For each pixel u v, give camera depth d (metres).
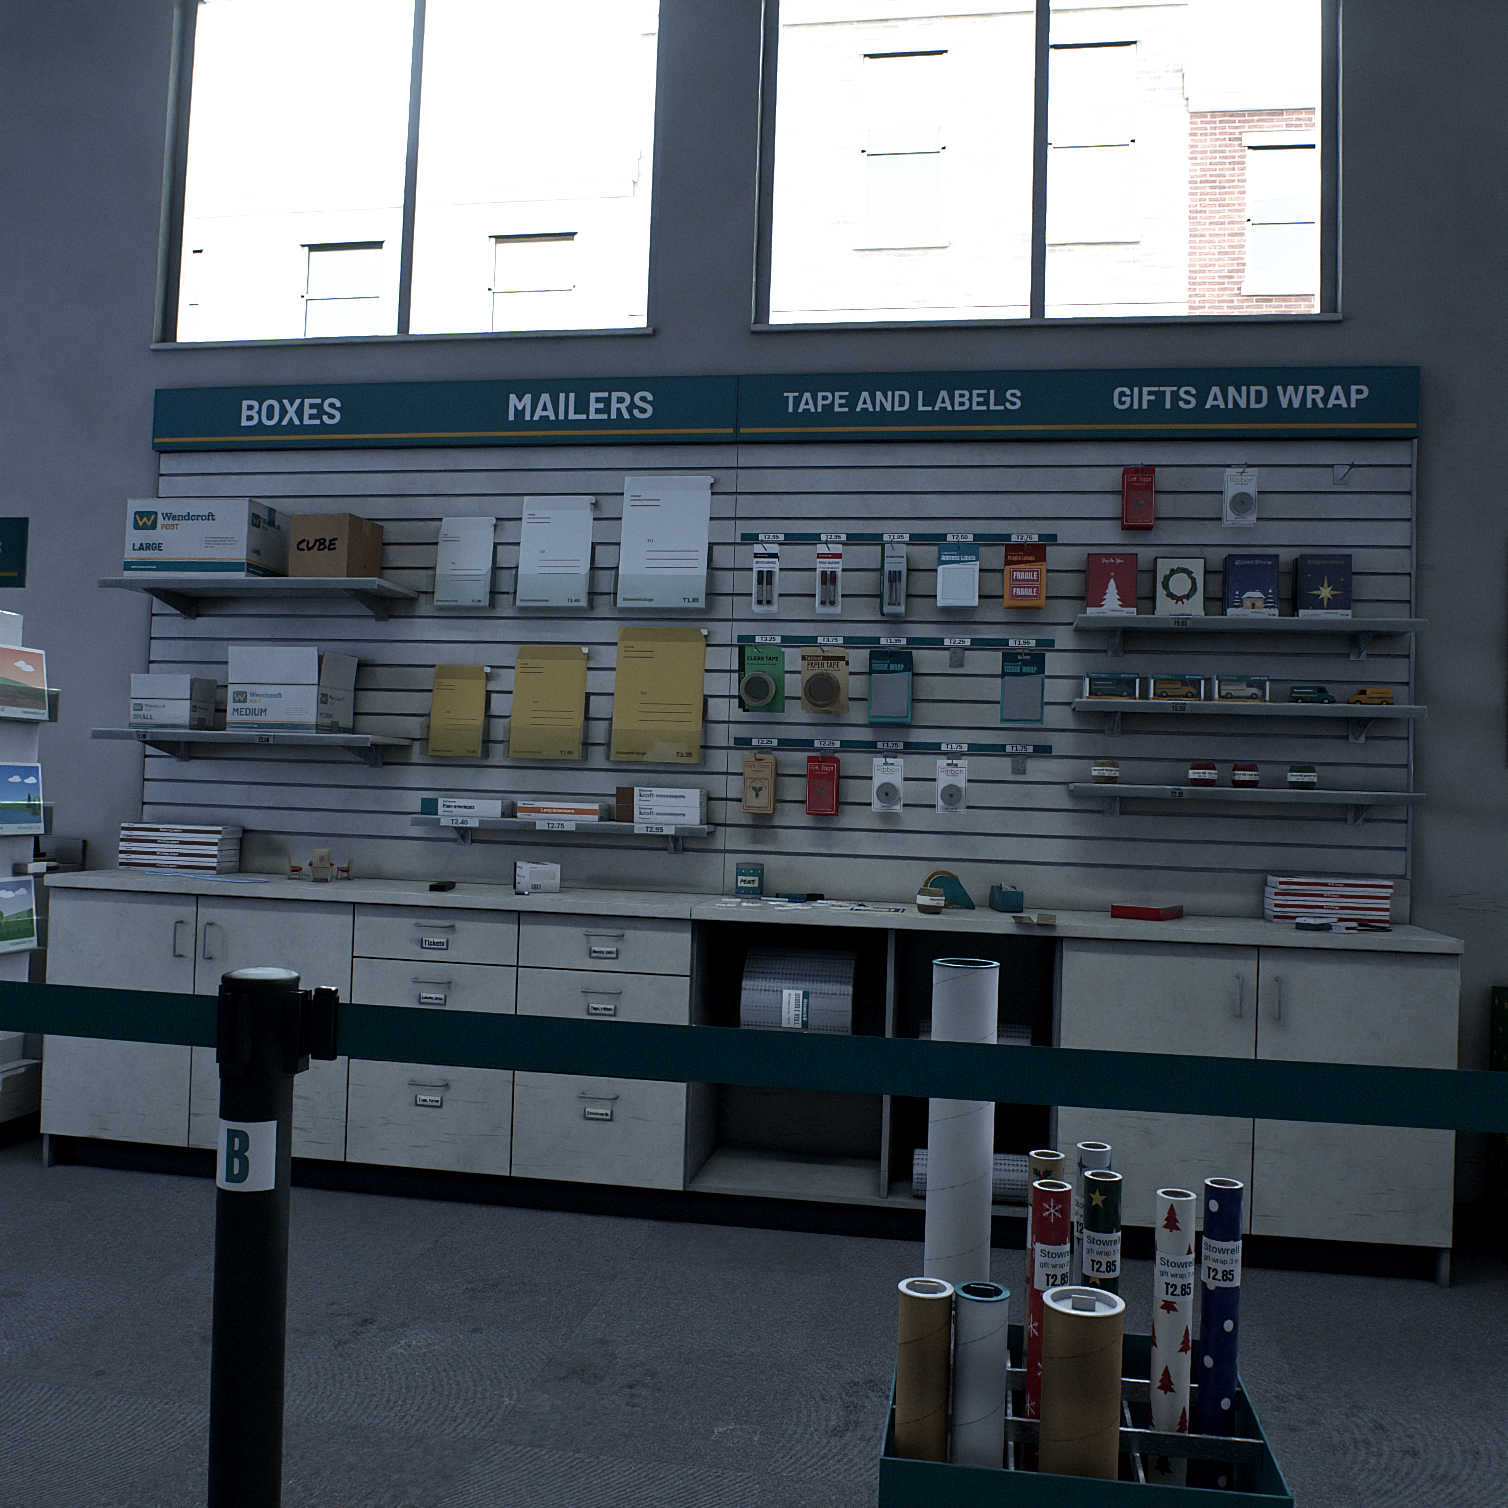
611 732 4.162
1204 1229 1.540
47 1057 3.969
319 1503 2.177
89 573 4.498
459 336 4.289
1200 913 3.859
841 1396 2.650
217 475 4.425
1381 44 3.880
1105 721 3.922
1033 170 4.098
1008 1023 3.942
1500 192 3.812
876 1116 3.994
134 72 4.544
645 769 4.140
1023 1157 3.582
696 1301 3.129
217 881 3.934
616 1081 3.684
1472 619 3.784
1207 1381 1.523
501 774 4.215
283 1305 1.219
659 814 4.003
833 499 4.076
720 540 4.128
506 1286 3.181
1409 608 3.796
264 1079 1.199
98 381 4.520
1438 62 3.852
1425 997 3.355
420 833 4.251
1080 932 3.473
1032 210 4.094
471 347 4.304
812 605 4.075
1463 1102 1.060
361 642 4.319
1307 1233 3.379
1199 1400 1.531
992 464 4.002
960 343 4.050
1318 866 3.811
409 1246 3.432
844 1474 2.339
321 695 4.058
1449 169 3.837
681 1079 1.163
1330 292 3.942
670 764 4.128
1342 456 3.840
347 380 4.370
